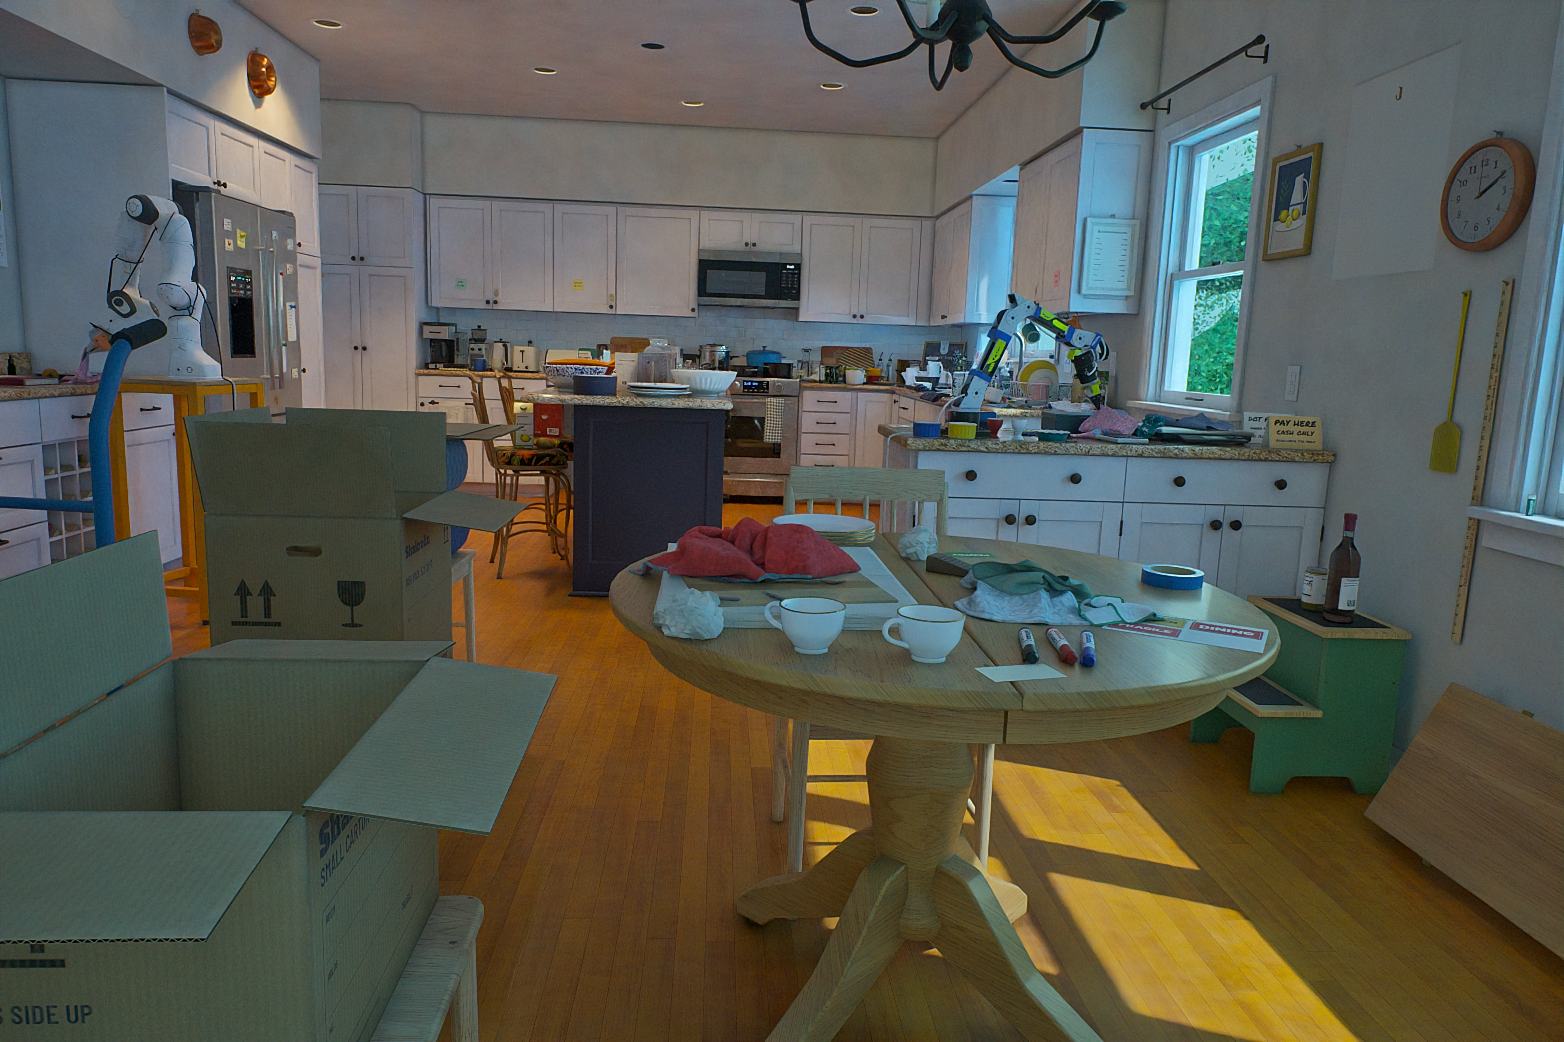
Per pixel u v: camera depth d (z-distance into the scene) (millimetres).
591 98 6719
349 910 935
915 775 1681
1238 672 1317
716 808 2568
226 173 5038
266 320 5085
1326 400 3217
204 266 4565
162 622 1177
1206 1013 1827
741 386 7439
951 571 1820
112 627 1079
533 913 2067
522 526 6364
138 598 1130
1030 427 4758
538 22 5158
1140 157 4573
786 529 1637
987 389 5264
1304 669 2824
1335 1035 1780
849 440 7606
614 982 1853
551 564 5309
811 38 1635
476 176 7400
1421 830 2401
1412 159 2844
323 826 864
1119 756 3004
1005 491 3131
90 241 4479
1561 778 2152
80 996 832
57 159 4419
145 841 777
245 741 1219
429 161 7364
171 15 4442
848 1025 1759
